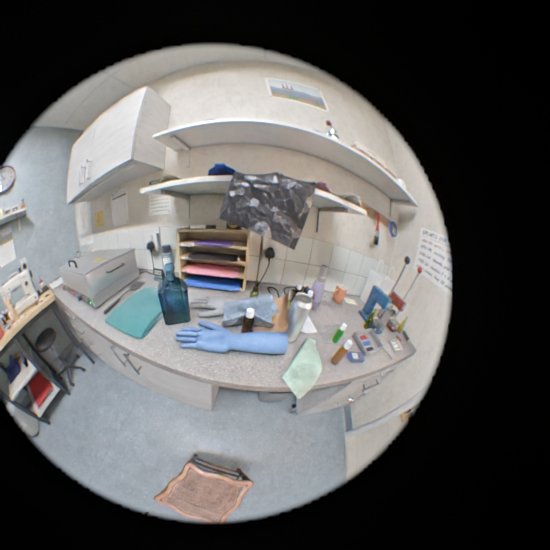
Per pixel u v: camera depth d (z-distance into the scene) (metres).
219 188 0.503
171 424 0.654
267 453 0.380
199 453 0.435
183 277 0.807
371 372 0.179
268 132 0.308
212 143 0.482
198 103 0.324
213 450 0.464
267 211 0.371
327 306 0.568
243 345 0.373
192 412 0.779
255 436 0.549
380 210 0.314
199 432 0.613
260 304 0.504
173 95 0.268
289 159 0.445
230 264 0.803
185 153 0.556
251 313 0.415
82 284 0.472
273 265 0.747
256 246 0.726
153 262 0.945
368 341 0.291
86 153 0.342
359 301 0.570
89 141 0.290
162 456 0.364
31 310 0.373
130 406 0.719
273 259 0.698
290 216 0.359
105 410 0.586
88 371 0.880
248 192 0.355
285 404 0.765
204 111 0.366
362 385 0.279
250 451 0.428
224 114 0.366
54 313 0.821
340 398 0.365
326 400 0.380
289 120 0.287
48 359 0.605
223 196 0.648
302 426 0.514
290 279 0.752
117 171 0.449
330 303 0.589
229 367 0.347
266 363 0.349
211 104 0.323
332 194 0.291
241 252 0.754
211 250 0.793
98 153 0.350
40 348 0.419
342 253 0.574
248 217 0.393
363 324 0.393
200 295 0.685
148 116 0.281
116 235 0.926
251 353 0.388
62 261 0.938
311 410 0.479
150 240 0.831
